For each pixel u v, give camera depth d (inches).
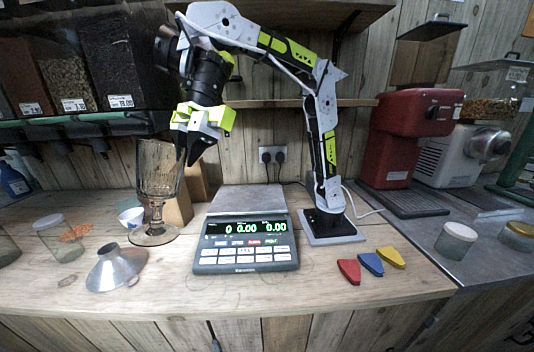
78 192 32.19
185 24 8.67
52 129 18.35
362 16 20.15
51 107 17.73
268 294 13.57
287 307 12.61
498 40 25.49
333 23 22.09
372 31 24.74
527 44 25.74
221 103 11.37
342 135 31.41
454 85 26.08
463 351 21.93
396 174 27.21
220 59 9.88
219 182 34.28
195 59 10.08
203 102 10.12
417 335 17.78
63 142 20.40
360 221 22.21
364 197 28.23
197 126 9.18
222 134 30.29
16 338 14.71
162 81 21.71
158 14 20.29
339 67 26.66
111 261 14.50
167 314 12.26
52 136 18.68
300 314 13.03
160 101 21.24
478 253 16.15
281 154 30.69
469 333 18.90
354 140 31.95
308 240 19.13
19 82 16.21
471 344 20.92
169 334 14.28
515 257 15.22
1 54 15.10
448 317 16.17
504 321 18.51
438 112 18.85
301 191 30.95
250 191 23.34
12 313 12.08
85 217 23.98
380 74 27.34
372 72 27.17
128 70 16.80
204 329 14.05
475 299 15.02
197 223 22.63
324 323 14.56
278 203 20.18
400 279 14.26
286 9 18.83
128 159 31.25
